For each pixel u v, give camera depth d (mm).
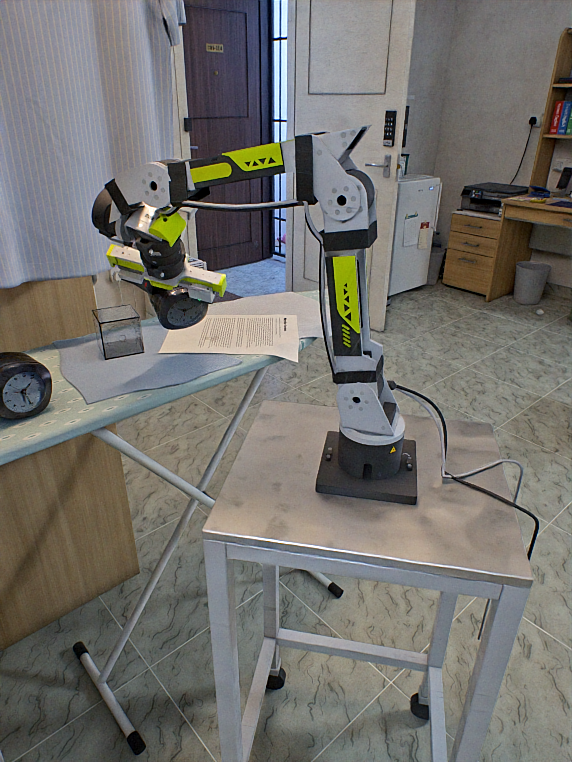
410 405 2641
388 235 3175
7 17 810
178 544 1805
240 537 692
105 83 943
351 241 642
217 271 4673
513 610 659
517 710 1321
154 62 998
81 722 1288
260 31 4201
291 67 3381
